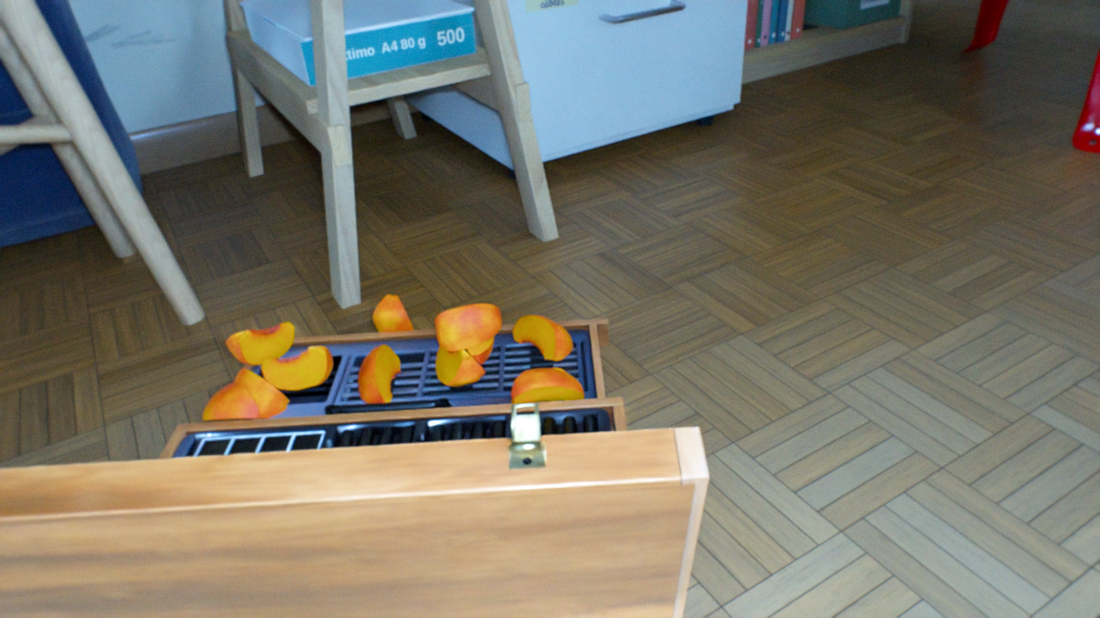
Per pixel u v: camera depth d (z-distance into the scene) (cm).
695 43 119.7
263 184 123.1
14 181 100.7
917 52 166.3
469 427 63.2
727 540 57.9
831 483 62.2
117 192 79.1
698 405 71.3
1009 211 100.8
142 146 128.1
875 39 168.9
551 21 105.0
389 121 146.5
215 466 26.9
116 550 27.9
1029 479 61.3
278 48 94.0
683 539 29.1
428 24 89.9
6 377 81.3
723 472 63.9
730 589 54.2
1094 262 88.8
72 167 94.2
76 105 74.5
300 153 134.3
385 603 32.4
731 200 108.4
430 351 76.8
